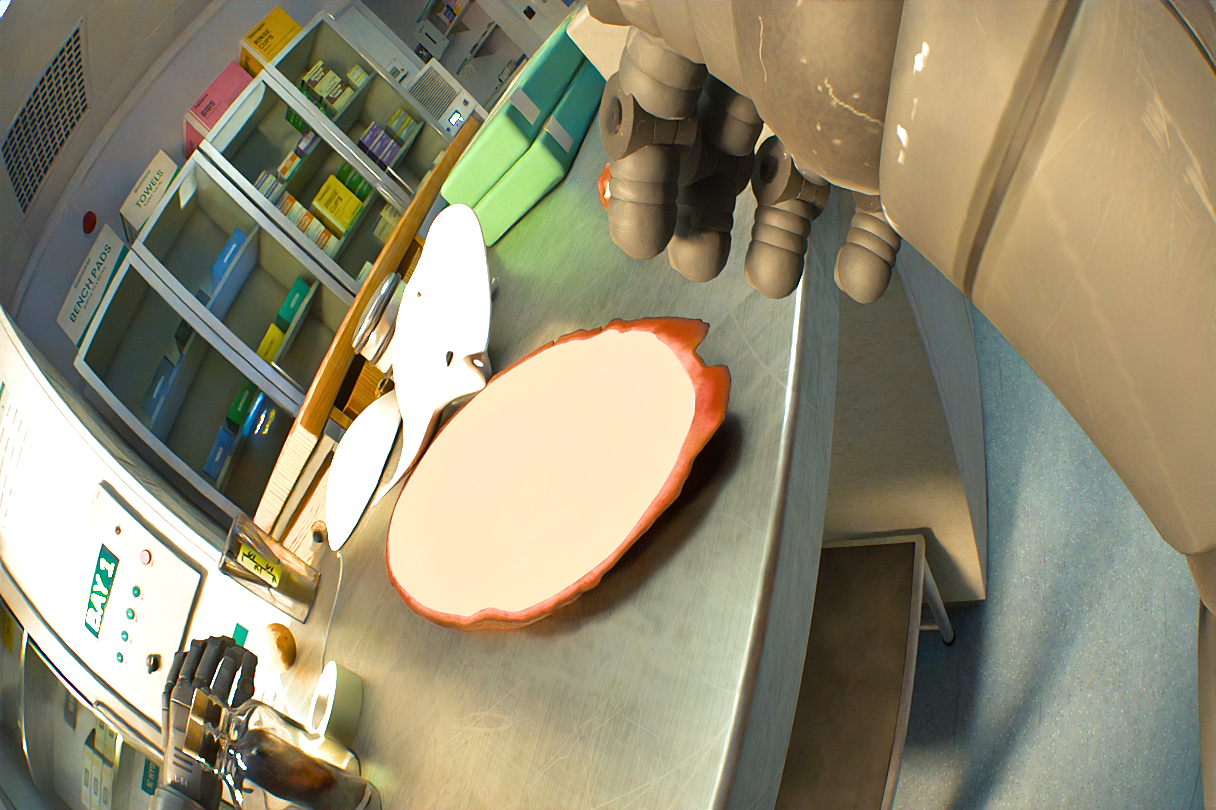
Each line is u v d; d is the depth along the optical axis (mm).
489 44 3747
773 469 128
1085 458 626
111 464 680
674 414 153
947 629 682
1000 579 699
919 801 632
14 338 451
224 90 1529
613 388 186
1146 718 325
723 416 137
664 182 74
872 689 488
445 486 272
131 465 860
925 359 356
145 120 1446
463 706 181
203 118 1460
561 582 156
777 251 87
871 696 485
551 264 344
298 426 590
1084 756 416
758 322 159
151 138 1486
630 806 110
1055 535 634
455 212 346
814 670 556
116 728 542
